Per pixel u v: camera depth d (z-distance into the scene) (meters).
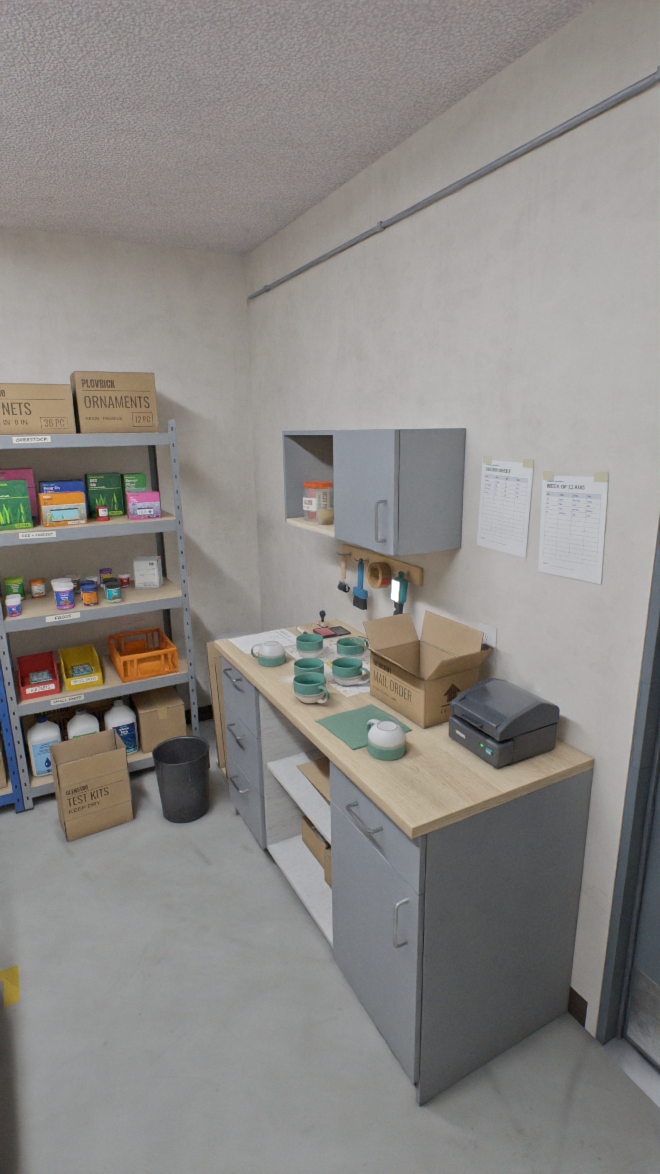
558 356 1.621
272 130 1.972
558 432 1.654
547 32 1.503
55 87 1.708
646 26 1.307
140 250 3.131
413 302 2.129
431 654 2.130
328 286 2.625
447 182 1.902
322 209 2.584
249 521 3.739
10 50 1.540
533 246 1.645
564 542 1.683
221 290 3.364
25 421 2.686
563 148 1.524
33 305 2.962
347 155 2.161
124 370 3.219
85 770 2.719
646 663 1.512
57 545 3.250
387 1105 1.660
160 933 2.241
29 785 2.960
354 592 2.632
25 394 2.664
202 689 3.835
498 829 1.557
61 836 2.790
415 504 1.945
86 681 3.029
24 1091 1.710
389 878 1.589
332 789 1.835
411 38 1.518
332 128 1.965
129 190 2.442
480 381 1.890
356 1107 1.656
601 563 1.585
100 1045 1.835
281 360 3.140
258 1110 1.653
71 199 2.526
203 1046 1.827
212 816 2.918
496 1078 1.724
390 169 2.143
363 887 1.735
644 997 1.738
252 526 3.756
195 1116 1.640
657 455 1.414
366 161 2.211
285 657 2.415
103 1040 1.850
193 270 3.273
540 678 1.834
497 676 2.003
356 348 2.494
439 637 2.087
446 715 1.901
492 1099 1.670
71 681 2.994
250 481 3.686
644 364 1.412
